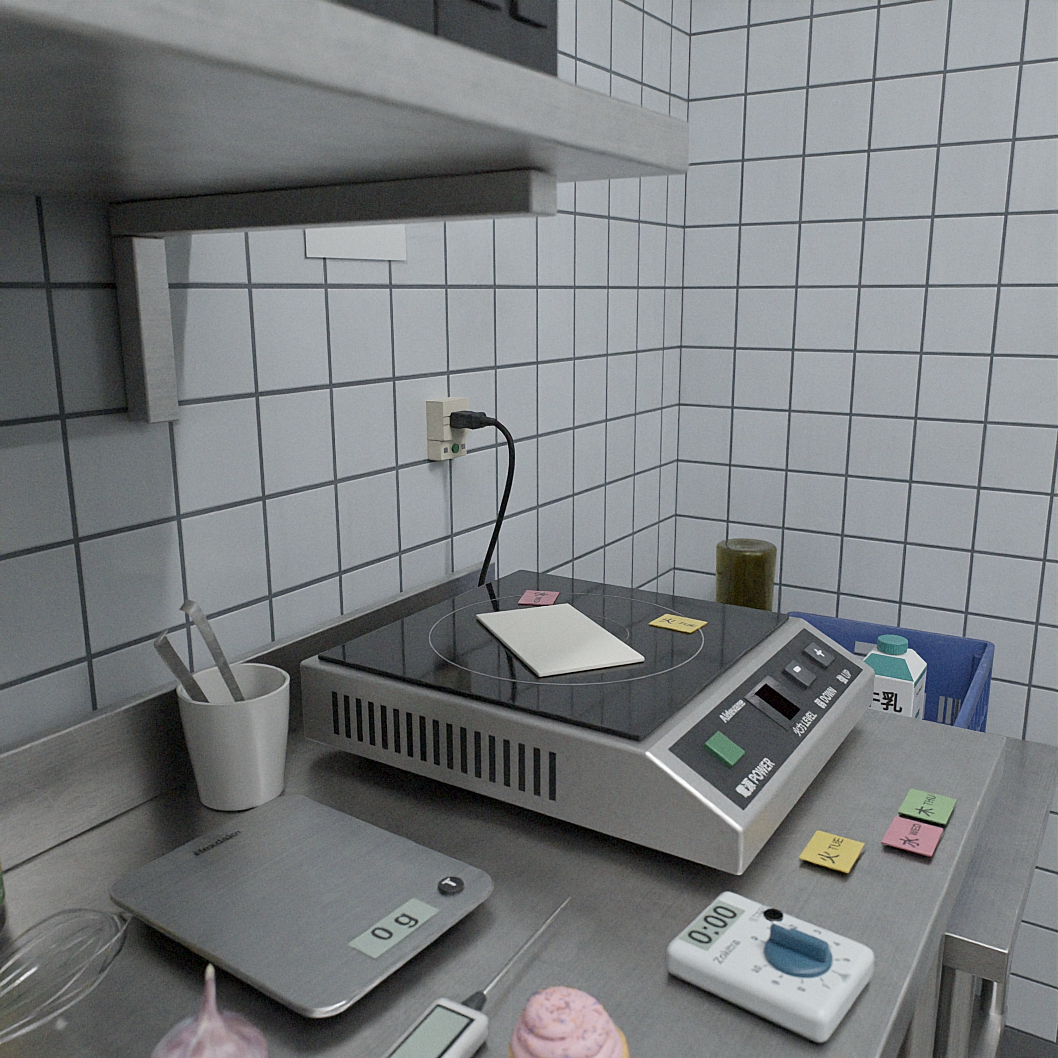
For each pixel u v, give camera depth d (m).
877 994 0.600
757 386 1.640
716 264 1.637
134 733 0.812
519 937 0.655
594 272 1.423
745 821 0.697
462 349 1.182
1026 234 1.391
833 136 1.502
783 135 1.540
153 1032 0.572
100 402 0.790
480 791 0.810
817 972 0.582
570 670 0.852
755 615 1.003
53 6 0.265
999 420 1.455
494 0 0.502
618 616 1.002
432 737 0.827
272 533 0.961
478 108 0.423
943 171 1.431
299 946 0.619
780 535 1.669
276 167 0.564
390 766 0.892
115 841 0.772
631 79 1.447
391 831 0.785
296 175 0.603
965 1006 1.090
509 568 1.327
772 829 0.745
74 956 0.615
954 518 1.515
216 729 0.788
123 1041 0.565
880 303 1.512
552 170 0.584
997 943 1.041
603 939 0.653
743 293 1.622
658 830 0.724
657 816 0.722
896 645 1.163
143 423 0.825
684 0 1.559
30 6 0.259
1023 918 1.577
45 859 0.748
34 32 0.272
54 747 0.753
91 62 0.307
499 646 0.918
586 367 1.436
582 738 0.745
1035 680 1.498
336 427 1.018
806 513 1.638
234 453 0.910
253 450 0.929
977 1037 1.516
